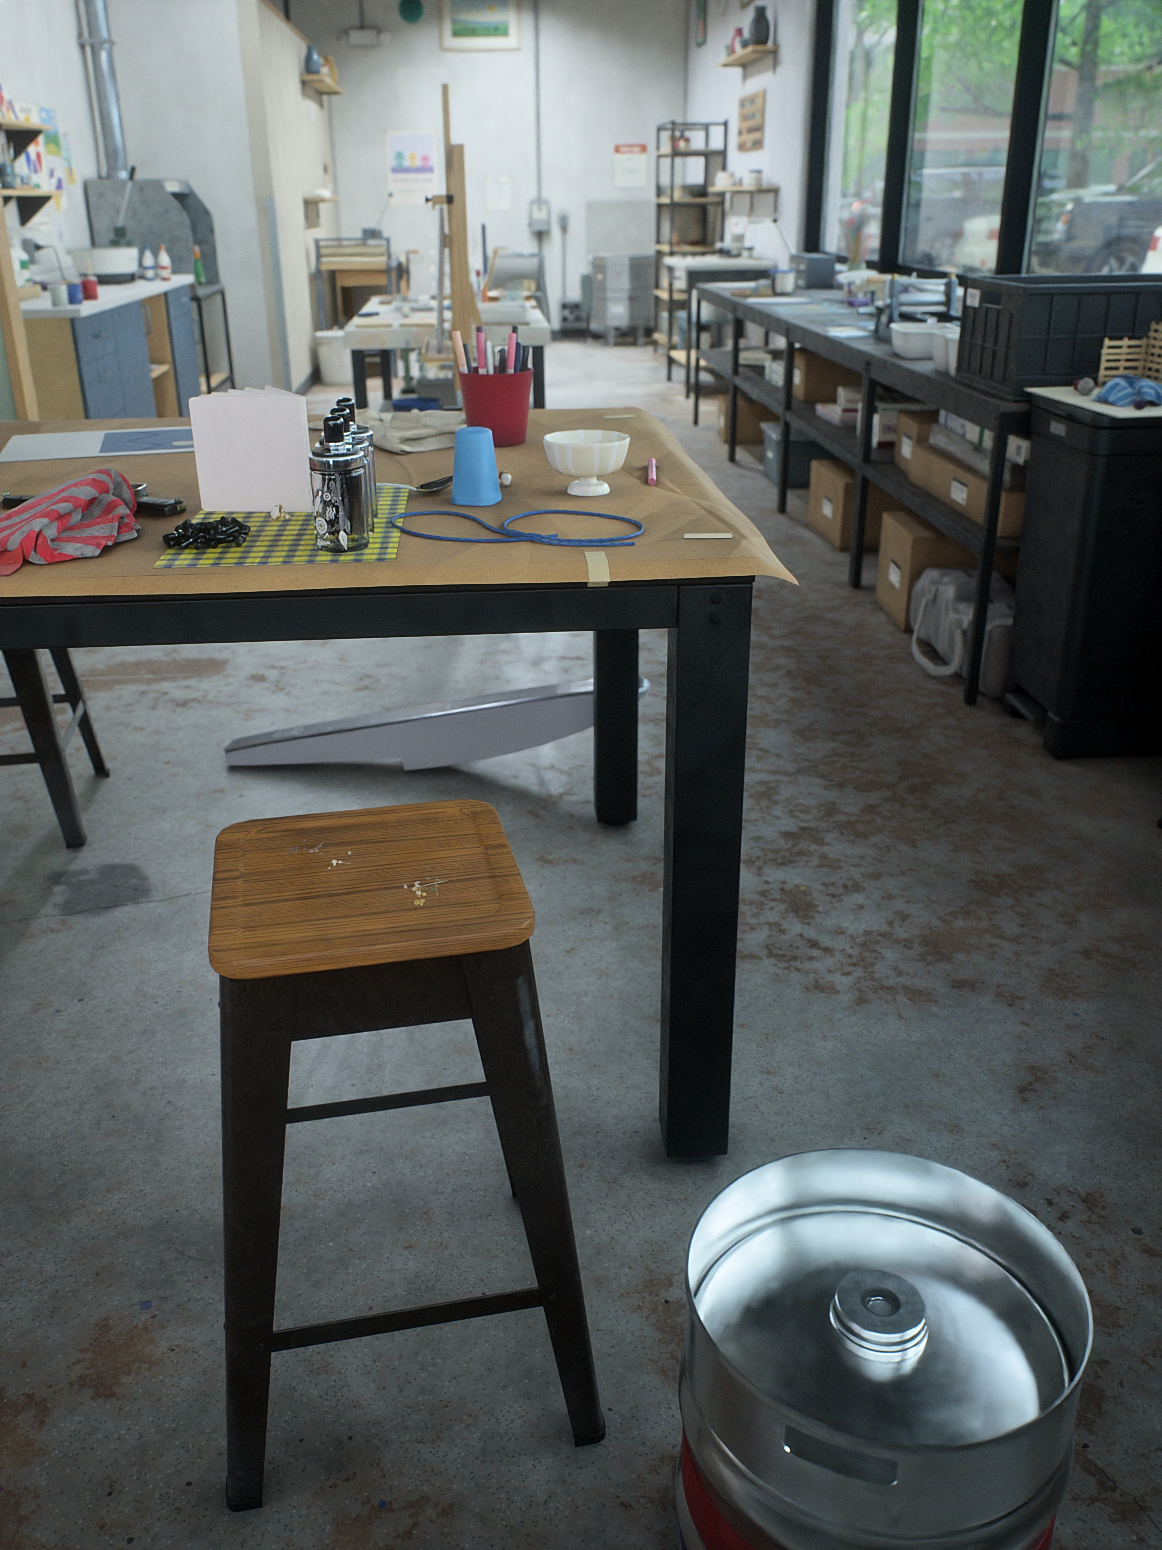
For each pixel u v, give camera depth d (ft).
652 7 38.614
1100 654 10.419
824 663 13.048
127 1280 5.719
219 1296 5.629
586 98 39.440
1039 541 10.800
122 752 11.175
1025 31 16.061
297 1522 4.665
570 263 41.236
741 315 21.272
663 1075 6.301
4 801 10.294
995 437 11.022
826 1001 7.617
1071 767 10.638
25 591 4.960
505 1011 4.329
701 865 5.694
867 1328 3.874
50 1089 6.954
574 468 6.119
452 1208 6.100
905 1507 3.495
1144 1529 4.601
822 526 17.735
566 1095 6.853
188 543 5.363
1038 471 10.745
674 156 33.634
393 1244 5.895
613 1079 6.972
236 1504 4.690
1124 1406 5.065
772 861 9.213
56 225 22.743
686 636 5.278
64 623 5.088
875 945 8.174
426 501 6.184
